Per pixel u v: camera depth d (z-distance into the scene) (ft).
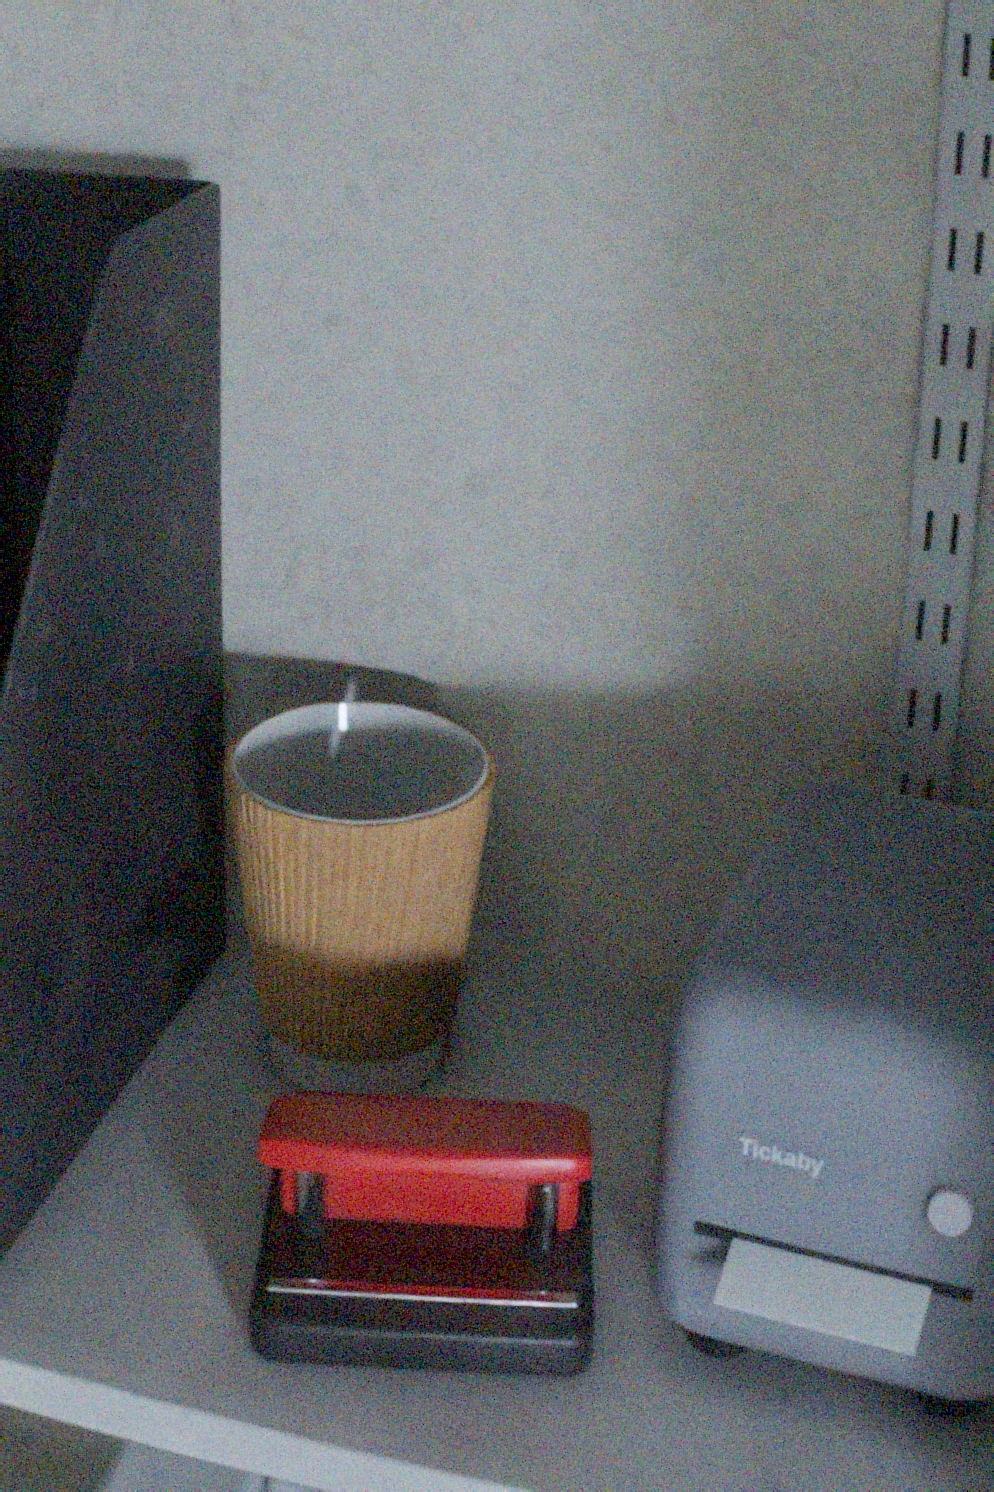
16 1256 2.553
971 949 2.336
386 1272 2.476
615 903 3.131
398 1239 2.529
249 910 2.833
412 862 2.720
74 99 2.950
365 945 2.755
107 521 2.604
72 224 2.875
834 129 2.699
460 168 2.843
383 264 2.914
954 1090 2.182
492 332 2.905
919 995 2.254
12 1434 3.797
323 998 2.801
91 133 2.960
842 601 2.898
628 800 3.074
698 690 2.993
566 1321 2.413
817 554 2.886
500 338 2.905
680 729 3.019
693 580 2.944
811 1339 2.330
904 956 2.320
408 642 3.084
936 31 2.624
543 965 3.194
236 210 2.942
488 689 3.075
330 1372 2.408
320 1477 2.324
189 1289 2.520
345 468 3.024
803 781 2.995
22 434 2.996
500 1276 2.478
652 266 2.819
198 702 2.964
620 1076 2.937
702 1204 2.324
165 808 2.893
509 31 2.766
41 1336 2.432
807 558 2.892
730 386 2.844
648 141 2.767
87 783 2.639
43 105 2.964
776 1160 2.274
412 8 2.788
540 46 2.762
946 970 2.298
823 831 2.558
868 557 2.869
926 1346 2.279
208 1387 2.376
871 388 2.795
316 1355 2.407
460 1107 2.481
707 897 3.090
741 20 2.684
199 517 2.887
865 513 2.851
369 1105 2.467
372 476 3.017
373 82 2.835
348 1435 2.321
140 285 2.607
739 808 3.033
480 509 2.991
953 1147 2.194
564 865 3.133
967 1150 2.189
